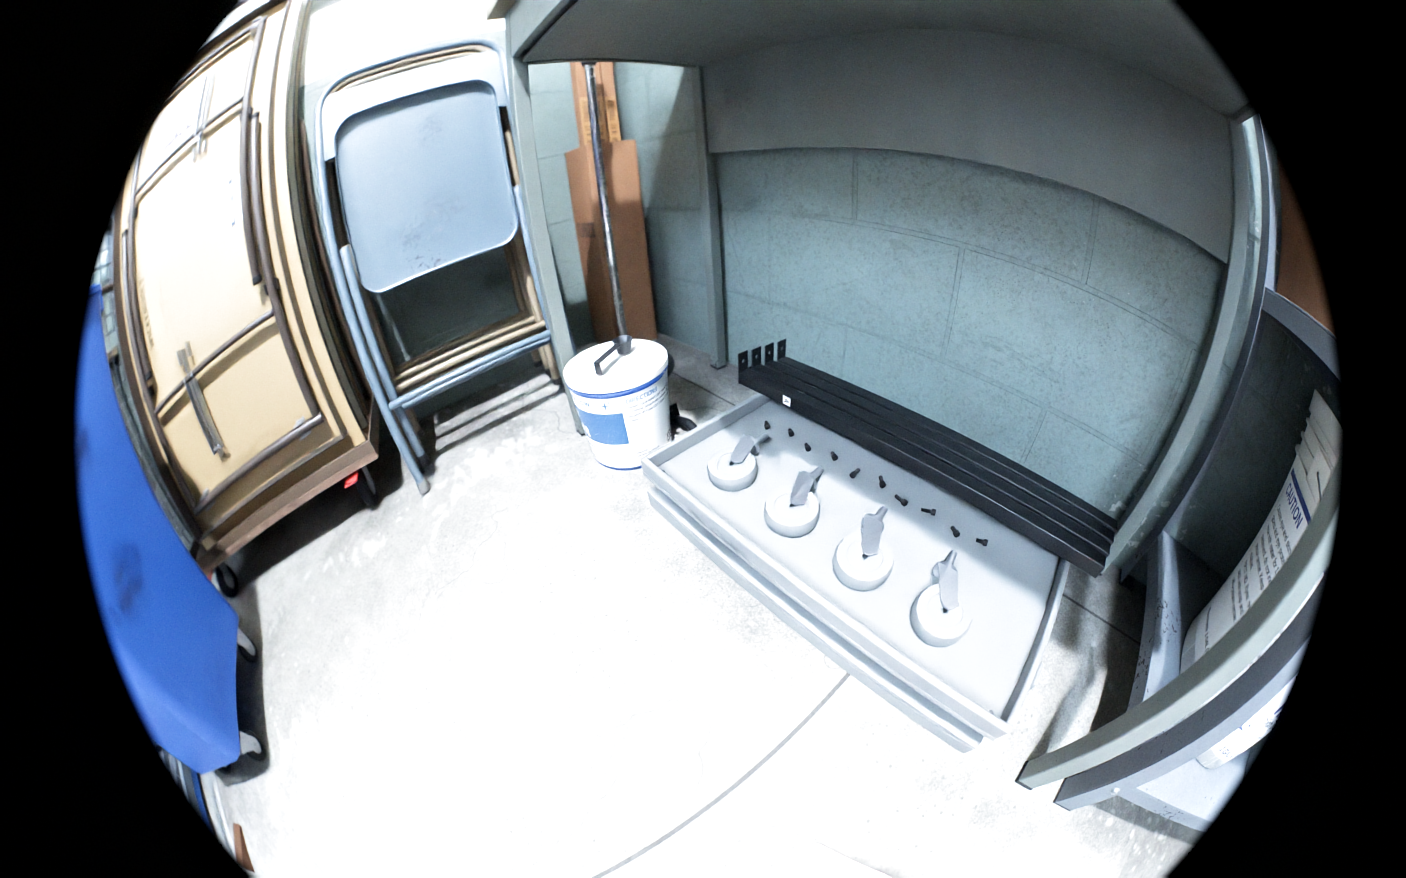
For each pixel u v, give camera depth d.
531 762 0.323
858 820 0.256
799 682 0.406
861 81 0.418
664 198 0.953
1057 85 0.211
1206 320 0.193
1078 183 0.271
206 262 0.235
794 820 0.269
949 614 0.352
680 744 0.353
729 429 0.692
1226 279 0.127
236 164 0.202
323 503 0.676
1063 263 0.366
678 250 1.013
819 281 0.732
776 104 0.547
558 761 0.328
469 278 0.901
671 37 0.419
